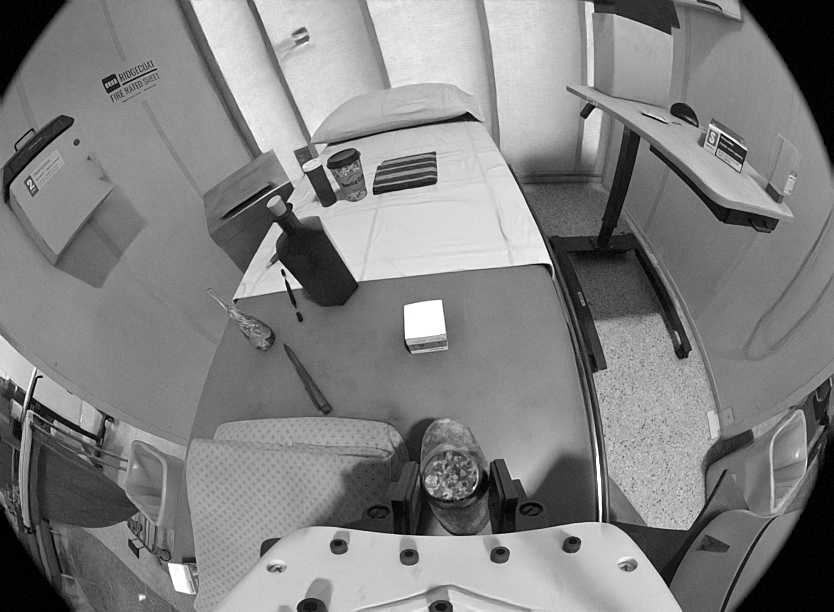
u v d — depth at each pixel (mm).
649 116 415
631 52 372
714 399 553
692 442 522
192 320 1085
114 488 543
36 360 264
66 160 282
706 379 618
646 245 1089
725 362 518
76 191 361
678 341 765
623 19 290
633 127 392
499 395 293
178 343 986
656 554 167
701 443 497
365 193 618
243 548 202
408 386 328
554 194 1487
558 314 337
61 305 404
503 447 257
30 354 239
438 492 92
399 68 1106
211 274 1231
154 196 836
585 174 1459
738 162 211
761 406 269
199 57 849
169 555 603
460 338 350
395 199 583
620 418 708
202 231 1161
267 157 1008
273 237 621
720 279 556
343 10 816
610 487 577
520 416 272
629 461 608
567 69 945
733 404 430
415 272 435
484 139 695
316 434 275
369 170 717
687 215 714
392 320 393
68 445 378
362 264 477
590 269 1105
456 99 797
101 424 1134
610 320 934
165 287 933
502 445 259
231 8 668
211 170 1182
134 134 640
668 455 548
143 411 726
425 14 838
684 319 801
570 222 1313
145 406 742
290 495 242
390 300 416
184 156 974
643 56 362
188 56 771
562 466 224
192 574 167
